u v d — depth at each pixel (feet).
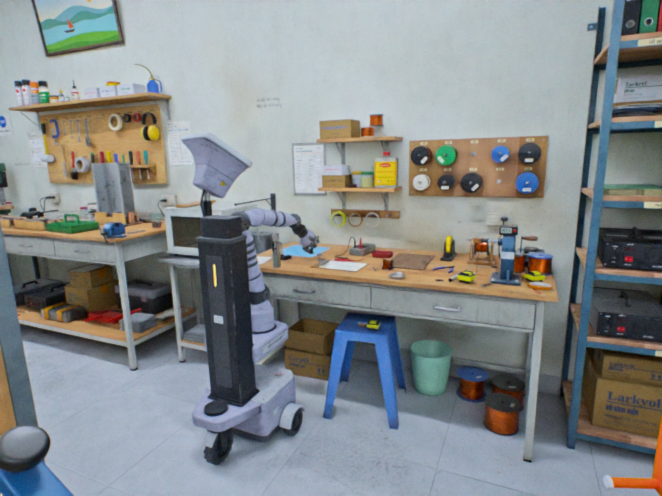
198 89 9.277
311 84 8.198
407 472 5.748
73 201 11.673
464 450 6.150
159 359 9.190
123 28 9.780
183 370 8.684
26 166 12.195
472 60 6.982
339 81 7.961
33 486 1.197
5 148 12.421
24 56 11.314
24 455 1.160
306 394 7.701
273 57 8.408
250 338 6.046
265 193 9.111
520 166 6.953
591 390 6.267
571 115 6.576
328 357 8.030
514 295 5.394
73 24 10.230
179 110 9.598
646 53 5.632
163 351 9.572
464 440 6.366
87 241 8.470
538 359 5.557
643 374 5.799
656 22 4.970
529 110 6.793
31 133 11.803
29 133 11.837
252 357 6.087
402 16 7.285
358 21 7.601
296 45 8.164
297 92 8.349
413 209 7.875
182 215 8.323
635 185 5.926
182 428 6.801
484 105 7.043
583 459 5.917
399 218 7.971
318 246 8.487
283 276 6.926
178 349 8.968
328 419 6.950
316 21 7.912
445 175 7.251
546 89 6.641
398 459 5.998
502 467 5.800
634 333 5.592
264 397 6.134
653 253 5.320
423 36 7.213
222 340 5.847
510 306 5.574
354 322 7.127
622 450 6.077
